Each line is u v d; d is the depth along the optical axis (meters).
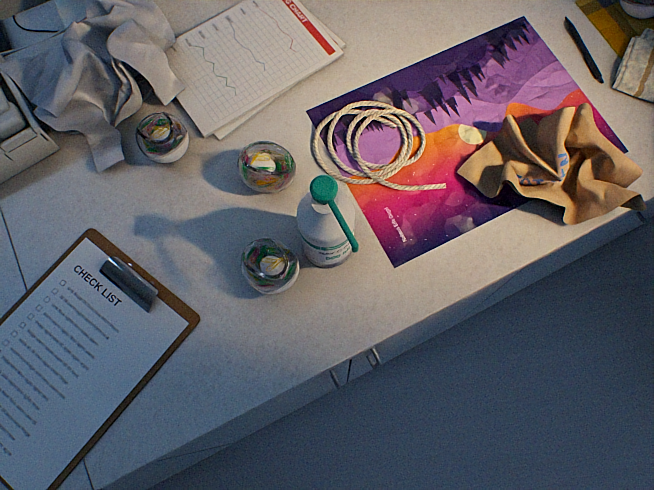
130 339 0.718
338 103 0.840
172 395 0.698
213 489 1.619
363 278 0.747
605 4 0.898
